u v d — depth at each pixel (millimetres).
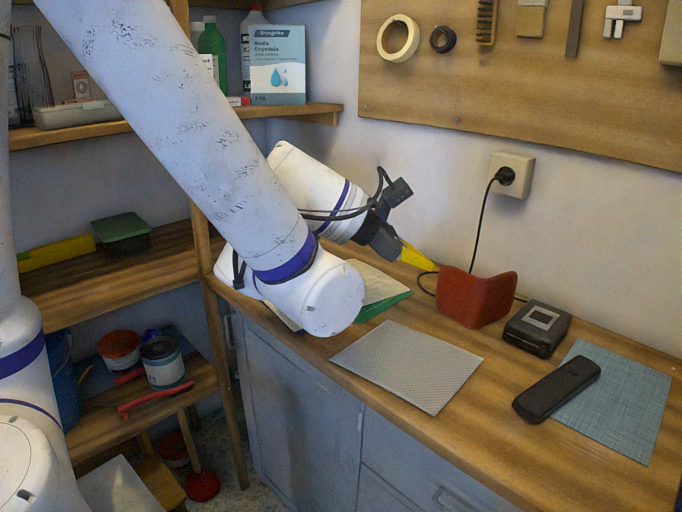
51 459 302
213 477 1280
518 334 677
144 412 974
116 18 251
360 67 976
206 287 932
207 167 345
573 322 758
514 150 779
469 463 475
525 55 687
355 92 1033
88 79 846
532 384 600
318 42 1071
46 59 832
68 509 306
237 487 1302
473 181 869
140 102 295
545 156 737
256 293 574
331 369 639
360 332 727
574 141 675
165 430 1468
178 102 304
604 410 538
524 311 723
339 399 744
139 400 957
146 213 1161
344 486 833
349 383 614
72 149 952
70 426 889
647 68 549
